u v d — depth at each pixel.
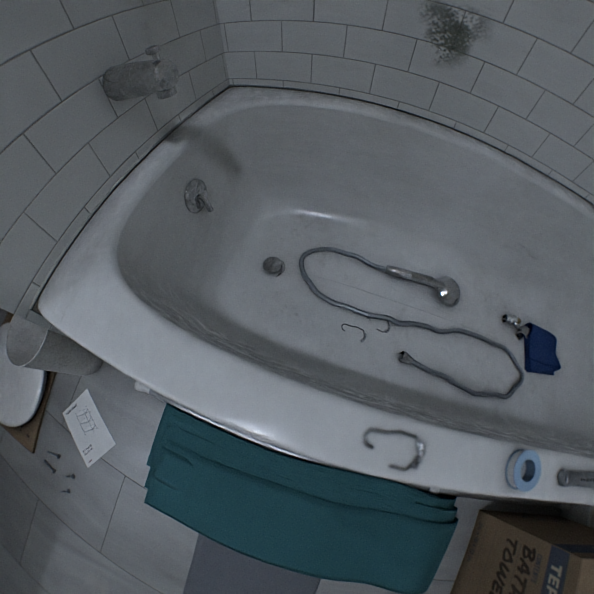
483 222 0.557
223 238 0.644
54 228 0.285
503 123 0.369
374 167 0.576
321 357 0.575
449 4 0.224
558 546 0.220
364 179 0.616
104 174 0.338
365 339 0.598
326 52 0.399
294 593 0.398
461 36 0.263
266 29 0.376
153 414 0.607
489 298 0.631
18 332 0.467
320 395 0.237
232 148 0.546
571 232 0.422
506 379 0.535
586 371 0.447
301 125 0.532
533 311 0.604
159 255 0.444
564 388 0.485
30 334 0.507
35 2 0.110
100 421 0.591
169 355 0.251
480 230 0.580
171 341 0.258
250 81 0.518
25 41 0.126
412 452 0.206
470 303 0.630
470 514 0.461
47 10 0.124
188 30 0.321
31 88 0.162
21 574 0.352
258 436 0.220
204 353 0.253
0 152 0.165
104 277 0.294
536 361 0.530
